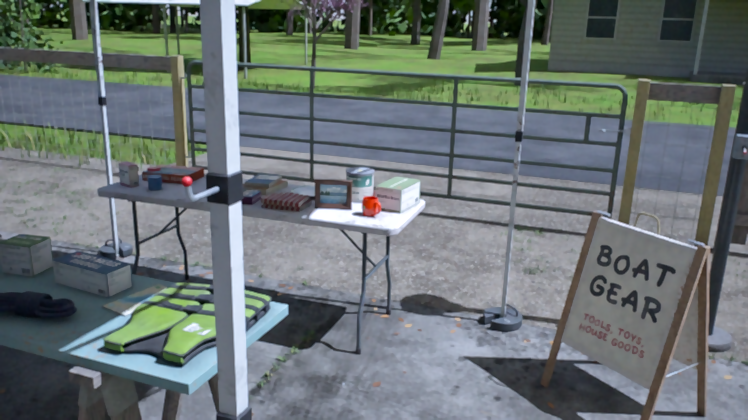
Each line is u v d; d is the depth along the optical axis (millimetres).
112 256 4682
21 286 2262
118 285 2219
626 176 5307
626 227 2930
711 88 5009
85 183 6748
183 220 5632
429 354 3479
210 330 1875
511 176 7600
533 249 5128
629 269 2890
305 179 6394
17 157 7857
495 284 4435
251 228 5471
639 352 2801
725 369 3411
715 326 3907
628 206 5362
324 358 3408
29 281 2305
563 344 3630
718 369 3409
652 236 2820
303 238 5259
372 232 3208
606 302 2965
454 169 7865
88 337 1921
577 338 3069
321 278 4460
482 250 5099
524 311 4037
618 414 2989
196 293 2114
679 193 7035
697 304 2773
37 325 1985
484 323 3836
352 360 3396
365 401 3034
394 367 3339
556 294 4306
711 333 3672
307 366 3325
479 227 5671
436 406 3011
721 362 3482
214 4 777
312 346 3529
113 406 1841
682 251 2699
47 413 2876
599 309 2991
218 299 892
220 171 836
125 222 5534
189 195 783
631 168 5276
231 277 875
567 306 3136
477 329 3778
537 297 4250
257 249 4981
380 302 4103
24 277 2339
